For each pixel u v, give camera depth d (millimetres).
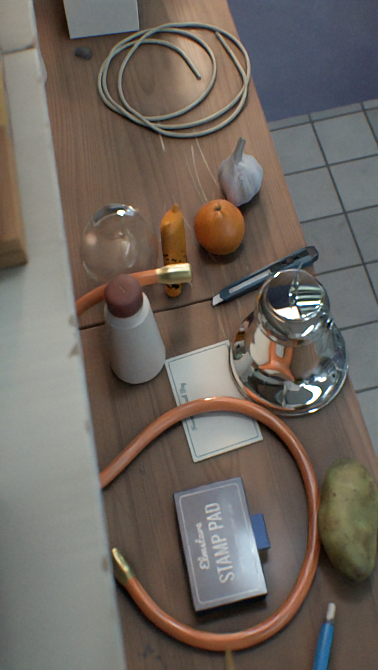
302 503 821
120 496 837
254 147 1066
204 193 1032
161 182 1045
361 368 1944
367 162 2265
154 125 1089
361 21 2557
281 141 2323
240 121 1091
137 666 753
